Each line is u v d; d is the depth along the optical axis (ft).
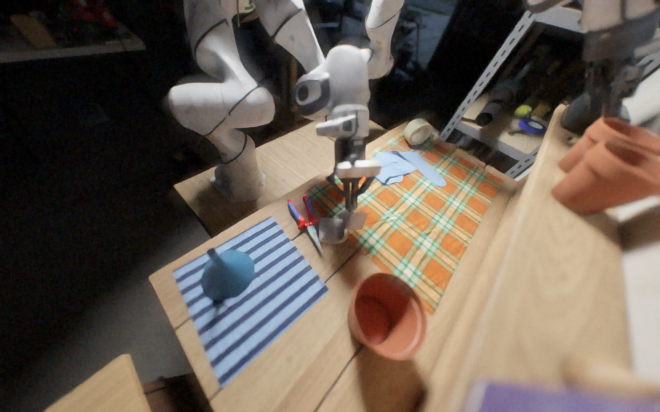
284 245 1.678
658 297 0.703
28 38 4.096
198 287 1.400
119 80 8.350
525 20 2.293
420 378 1.254
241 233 1.694
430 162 2.685
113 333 3.404
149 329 3.499
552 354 0.609
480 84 2.841
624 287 0.793
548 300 0.716
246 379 1.147
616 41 1.103
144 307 3.684
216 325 1.281
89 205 4.769
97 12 4.584
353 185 1.554
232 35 1.664
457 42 12.123
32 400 2.845
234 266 1.363
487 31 10.946
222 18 1.579
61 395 2.908
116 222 4.600
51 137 5.926
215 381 1.125
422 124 2.624
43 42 4.236
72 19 4.271
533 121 3.425
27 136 5.829
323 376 1.199
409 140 2.789
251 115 1.675
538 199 1.063
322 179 2.222
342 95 1.320
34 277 3.745
